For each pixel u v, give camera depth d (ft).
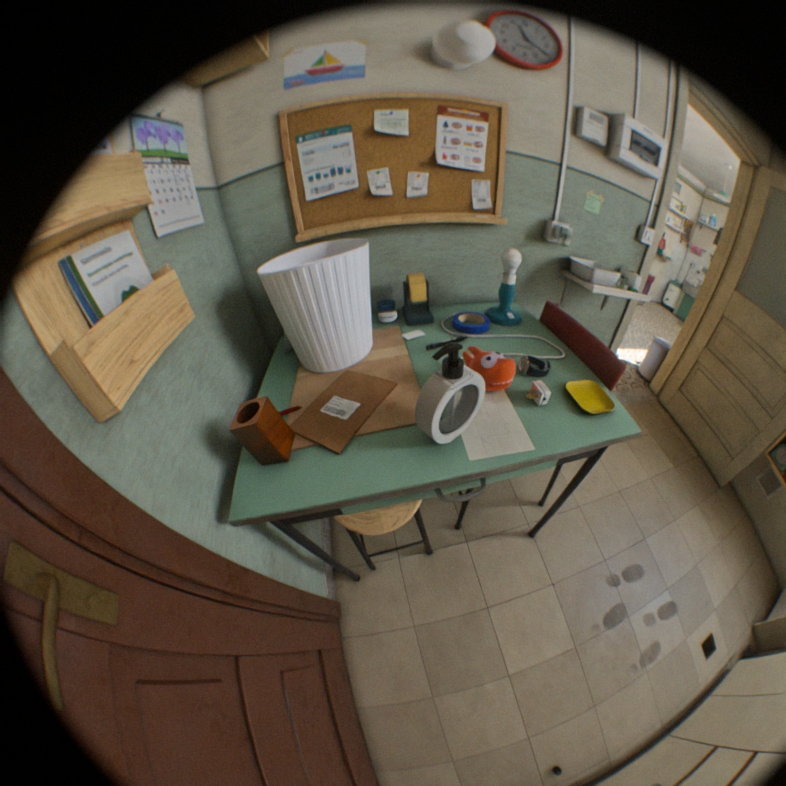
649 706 1.924
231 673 0.941
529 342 2.284
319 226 1.727
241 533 1.579
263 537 1.881
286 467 1.459
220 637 0.981
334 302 1.492
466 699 2.388
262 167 1.058
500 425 1.644
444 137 1.238
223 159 0.811
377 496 1.386
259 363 2.298
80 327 0.325
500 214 1.966
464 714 2.264
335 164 1.273
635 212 1.894
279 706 1.137
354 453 1.519
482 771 1.735
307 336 1.645
